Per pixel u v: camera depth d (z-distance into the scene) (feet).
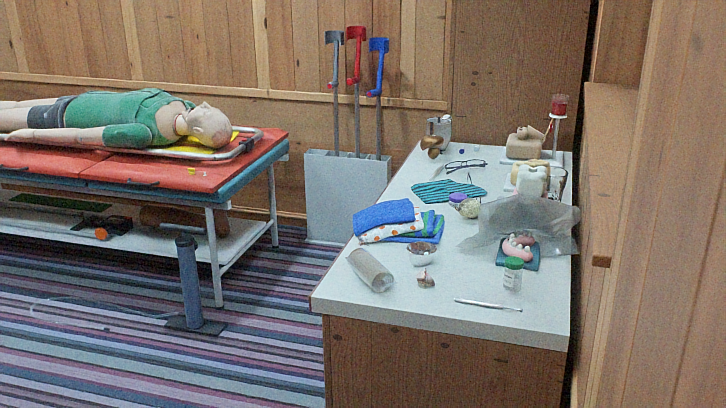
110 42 11.854
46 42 12.243
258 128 10.700
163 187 8.768
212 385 8.046
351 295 4.484
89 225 10.731
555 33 6.909
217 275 9.389
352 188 11.004
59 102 9.882
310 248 11.391
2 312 9.570
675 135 1.763
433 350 4.365
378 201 5.976
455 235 5.326
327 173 11.028
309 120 11.337
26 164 9.338
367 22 10.390
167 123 9.576
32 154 9.572
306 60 10.927
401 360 4.471
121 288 10.182
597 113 5.160
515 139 6.892
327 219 11.377
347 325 4.486
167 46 11.559
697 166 1.462
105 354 8.631
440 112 10.623
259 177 12.070
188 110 9.639
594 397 3.033
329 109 11.152
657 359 1.669
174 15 11.289
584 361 3.769
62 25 12.001
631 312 2.195
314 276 10.496
